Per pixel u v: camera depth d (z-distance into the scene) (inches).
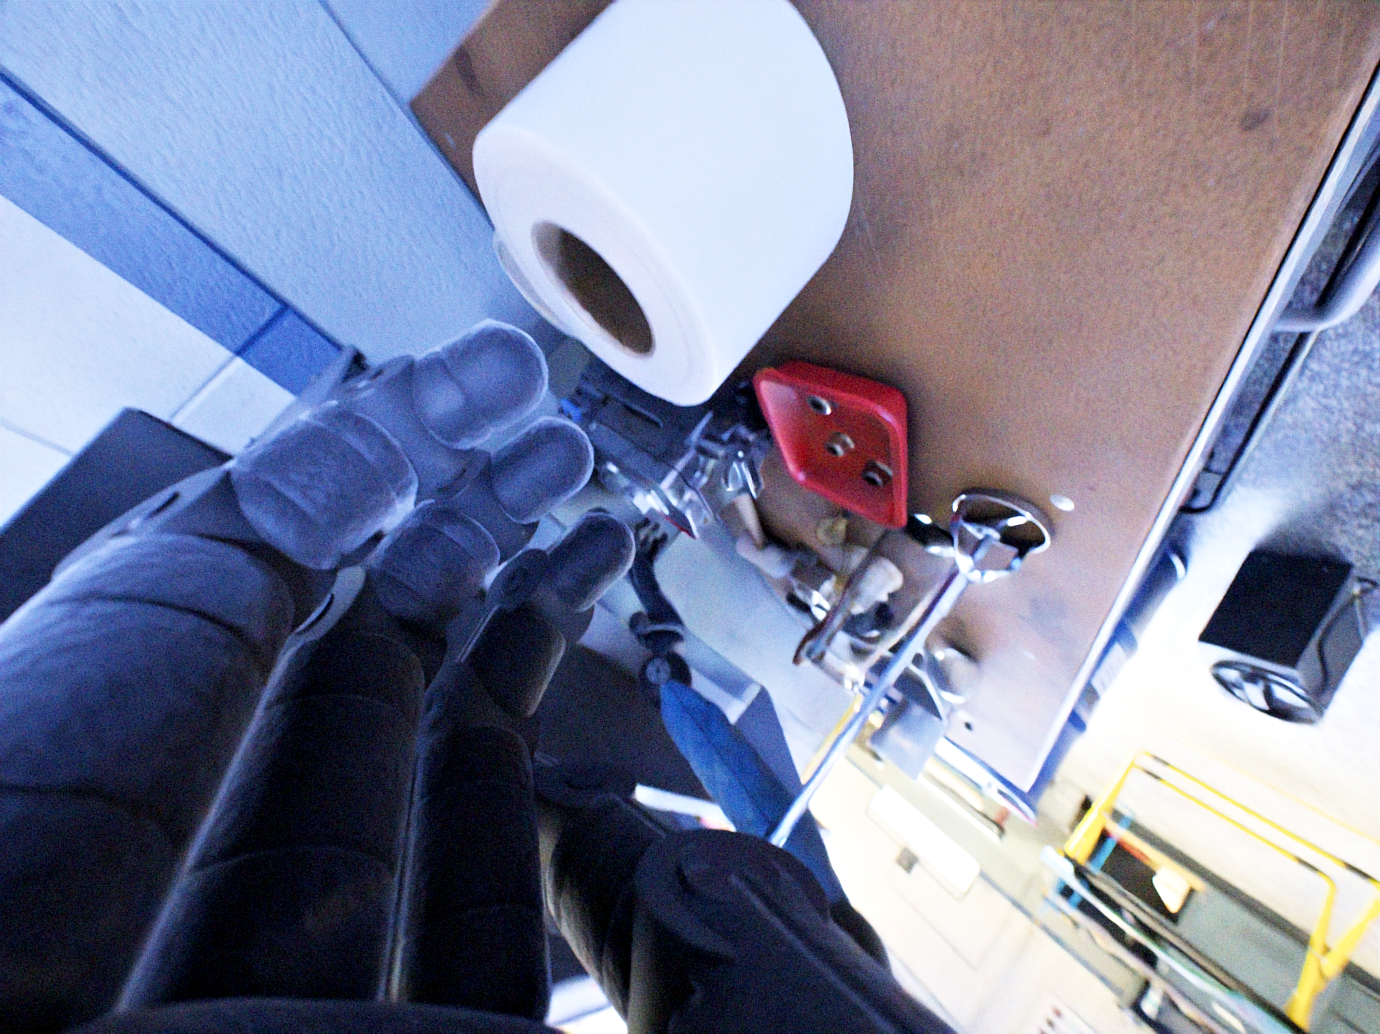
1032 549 12.77
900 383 11.56
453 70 13.85
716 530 39.39
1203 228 5.78
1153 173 5.69
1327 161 4.82
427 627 2.81
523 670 3.18
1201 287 6.24
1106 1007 142.84
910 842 177.27
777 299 8.62
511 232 9.47
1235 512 45.71
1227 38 4.61
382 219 18.77
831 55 7.00
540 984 2.03
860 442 14.61
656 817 2.83
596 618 34.79
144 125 14.51
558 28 10.03
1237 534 47.40
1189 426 7.75
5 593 7.80
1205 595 56.46
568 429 3.30
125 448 13.97
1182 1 4.61
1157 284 6.53
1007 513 12.75
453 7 17.65
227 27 14.75
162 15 13.96
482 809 2.44
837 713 77.43
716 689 49.82
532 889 2.31
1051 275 7.35
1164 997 127.27
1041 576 14.02
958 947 164.32
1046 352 8.40
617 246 7.14
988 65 5.93
